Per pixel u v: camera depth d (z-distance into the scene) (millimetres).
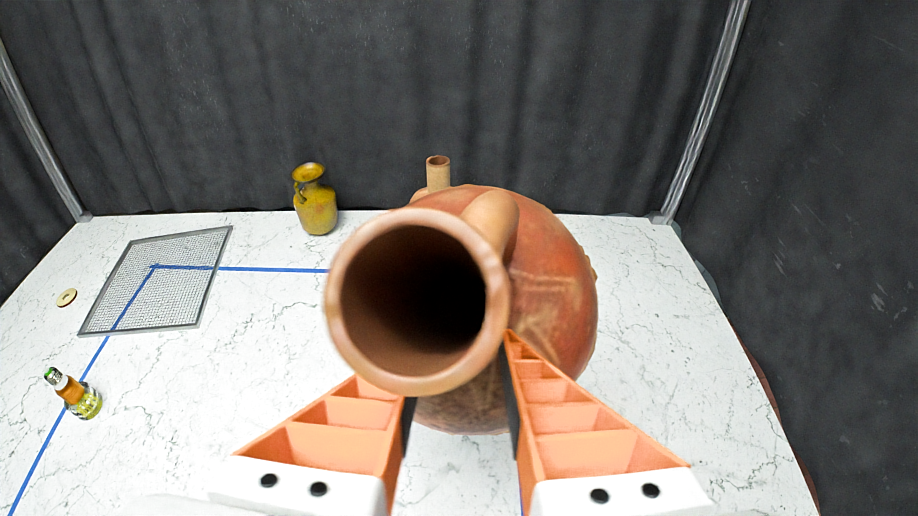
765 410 508
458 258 100
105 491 383
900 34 267
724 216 697
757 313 584
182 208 892
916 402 269
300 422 91
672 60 658
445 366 67
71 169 784
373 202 910
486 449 493
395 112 750
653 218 881
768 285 559
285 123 750
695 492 63
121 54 604
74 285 682
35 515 327
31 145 688
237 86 689
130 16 562
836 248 415
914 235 291
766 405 515
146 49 616
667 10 585
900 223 312
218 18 591
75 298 653
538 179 861
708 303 696
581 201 900
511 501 437
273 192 875
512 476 463
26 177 681
